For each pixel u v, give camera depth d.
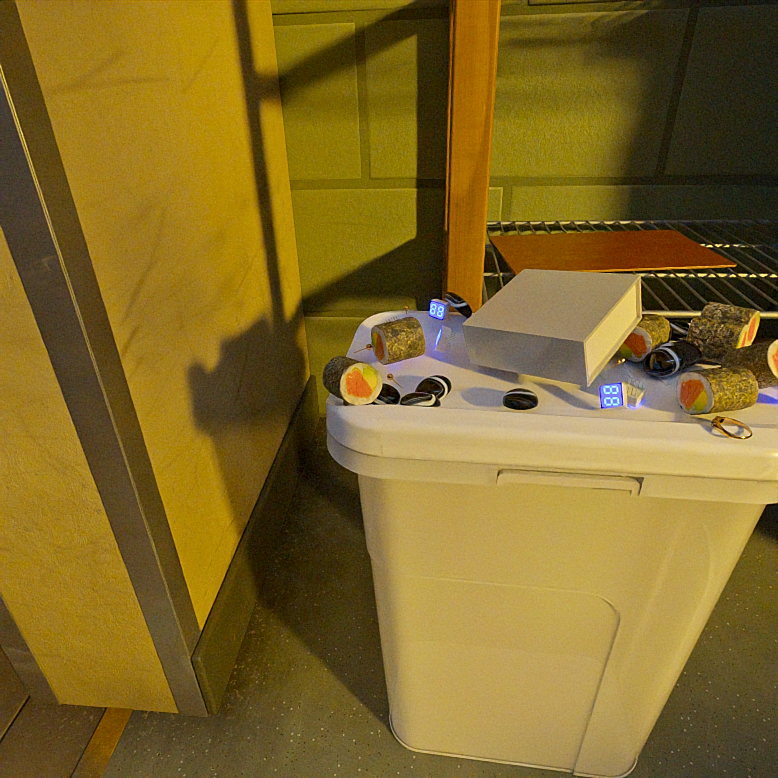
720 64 0.774
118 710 0.623
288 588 0.764
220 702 0.624
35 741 0.598
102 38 0.400
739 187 0.850
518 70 0.800
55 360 0.397
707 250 0.699
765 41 0.756
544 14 0.765
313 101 0.845
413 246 0.941
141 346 0.462
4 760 0.582
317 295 1.001
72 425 0.428
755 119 0.802
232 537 0.683
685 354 0.387
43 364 0.402
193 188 0.553
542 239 0.762
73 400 0.413
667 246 0.718
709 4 0.743
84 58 0.381
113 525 0.476
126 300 0.439
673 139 0.825
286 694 0.635
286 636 0.699
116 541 0.489
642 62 0.782
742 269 0.910
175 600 0.530
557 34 0.774
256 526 0.737
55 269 0.362
